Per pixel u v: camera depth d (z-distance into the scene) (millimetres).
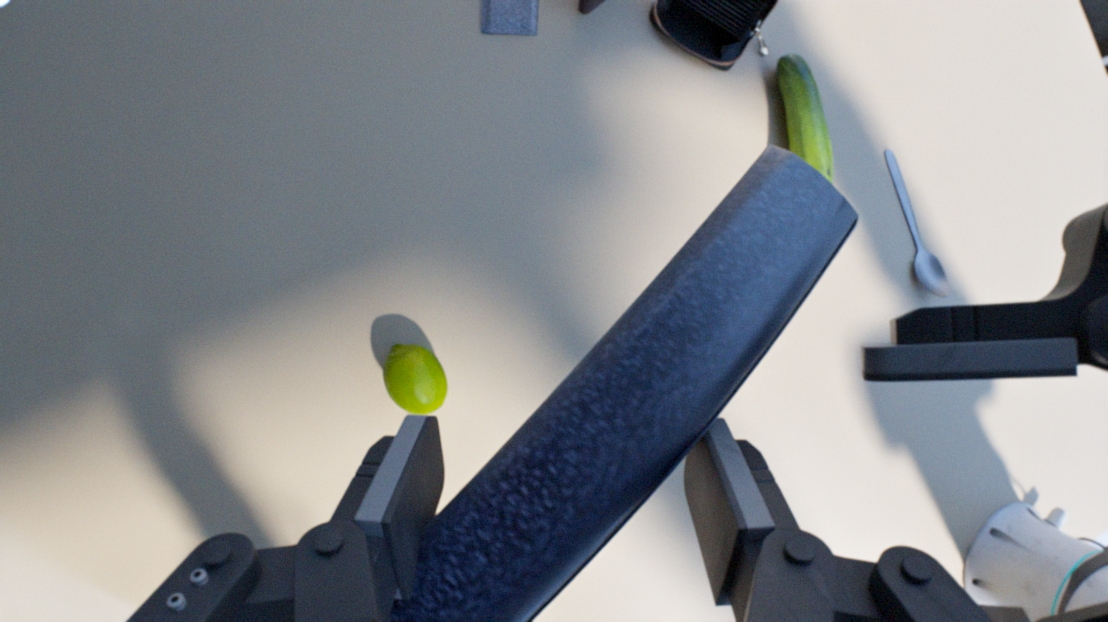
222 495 476
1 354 460
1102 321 58
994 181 504
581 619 494
